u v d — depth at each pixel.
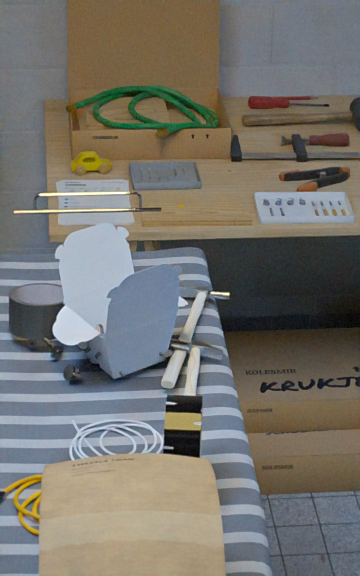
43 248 3.973
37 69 3.740
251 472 2.152
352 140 3.598
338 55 3.807
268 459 3.550
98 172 3.396
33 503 2.072
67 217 3.185
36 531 2.008
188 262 2.693
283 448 3.581
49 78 3.752
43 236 3.955
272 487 3.589
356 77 3.842
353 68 3.829
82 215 3.195
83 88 3.629
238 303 4.115
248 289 4.098
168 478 1.829
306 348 3.814
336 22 3.766
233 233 3.170
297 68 3.812
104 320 2.406
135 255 2.717
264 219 3.187
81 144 3.428
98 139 3.426
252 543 2.007
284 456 3.553
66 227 3.153
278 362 3.751
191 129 3.439
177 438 2.007
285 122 3.647
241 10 3.724
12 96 3.764
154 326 2.316
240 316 4.129
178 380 2.356
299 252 4.061
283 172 3.376
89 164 3.376
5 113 3.783
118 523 1.745
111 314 2.247
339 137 3.546
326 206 3.271
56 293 2.471
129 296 2.246
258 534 2.027
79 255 2.357
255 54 3.782
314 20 3.757
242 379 3.677
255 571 1.958
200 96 3.669
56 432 2.225
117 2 3.575
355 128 3.662
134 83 3.639
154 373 2.375
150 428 2.231
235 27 3.743
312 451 3.574
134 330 2.294
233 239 4.021
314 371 3.719
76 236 2.348
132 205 3.253
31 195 3.896
